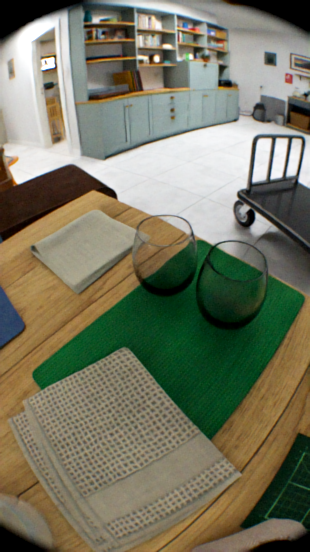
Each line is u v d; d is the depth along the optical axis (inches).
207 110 142.43
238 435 9.94
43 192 35.95
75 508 7.32
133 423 10.18
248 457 9.13
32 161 124.43
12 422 10.00
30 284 16.65
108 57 86.11
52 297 15.81
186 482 8.28
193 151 116.38
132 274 16.97
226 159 109.20
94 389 11.29
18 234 20.92
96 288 16.23
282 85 165.41
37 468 8.55
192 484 8.21
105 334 13.81
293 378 11.59
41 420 10.13
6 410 10.59
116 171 100.97
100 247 18.67
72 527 6.73
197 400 11.19
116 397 11.03
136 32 82.31
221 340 13.35
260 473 8.49
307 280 56.94
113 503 7.61
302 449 8.84
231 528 6.71
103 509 7.37
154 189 87.84
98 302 15.46
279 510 6.87
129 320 14.41
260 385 11.55
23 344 13.42
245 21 114.90
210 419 10.51
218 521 7.06
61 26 66.88
